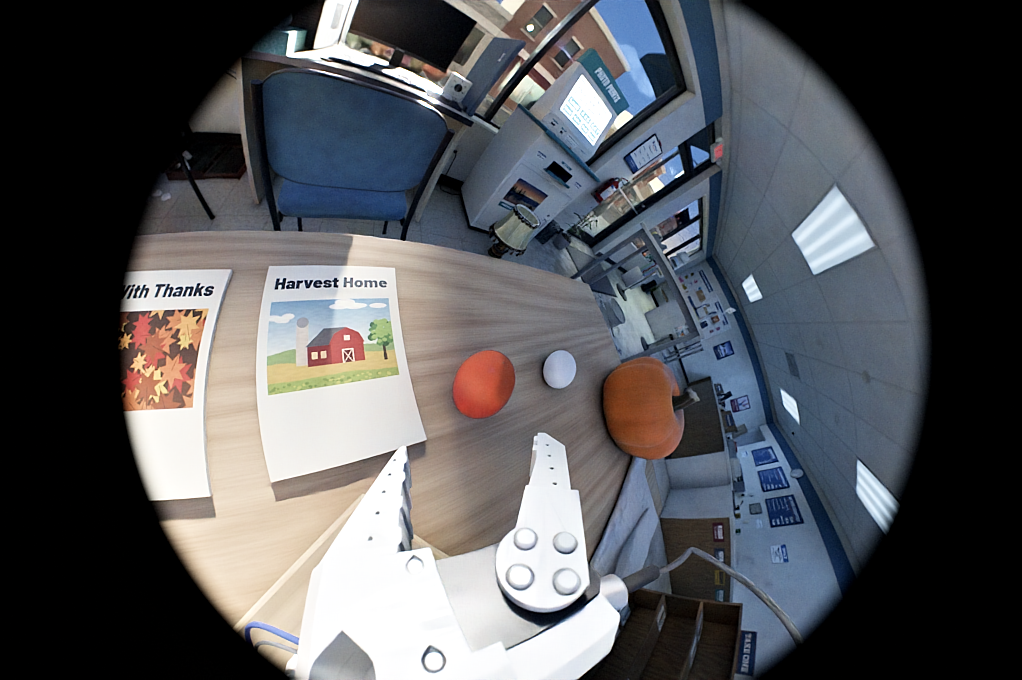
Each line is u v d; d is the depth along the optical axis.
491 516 0.161
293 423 0.090
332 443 0.105
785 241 1.368
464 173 1.424
